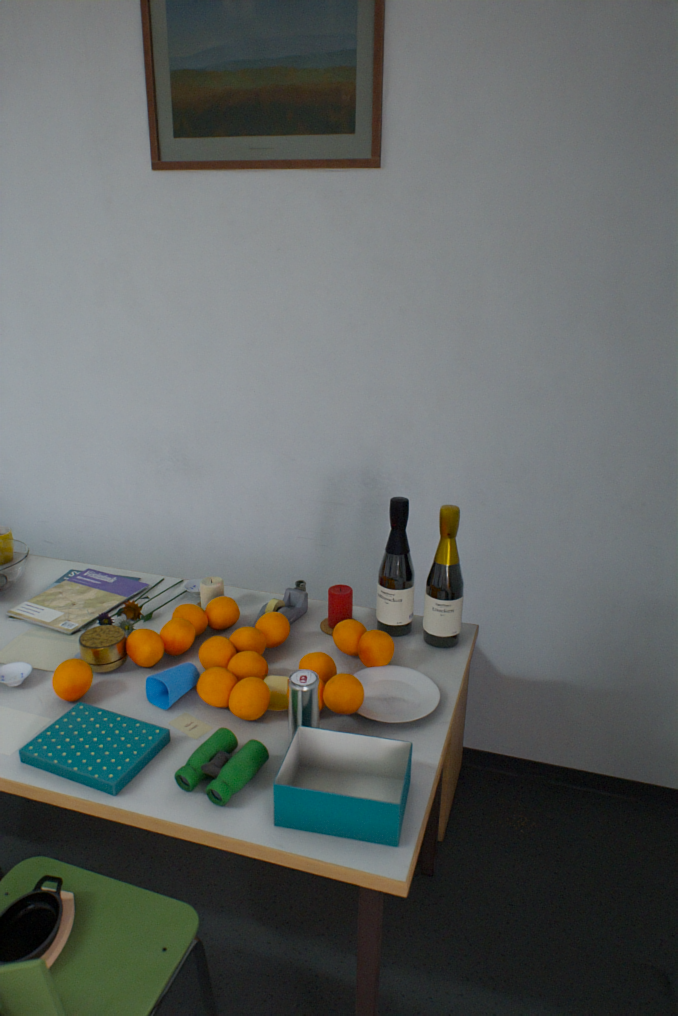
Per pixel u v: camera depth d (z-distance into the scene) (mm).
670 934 1853
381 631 1612
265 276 2076
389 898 1948
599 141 1728
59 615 1803
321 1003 1681
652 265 1784
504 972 1755
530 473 2046
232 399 2237
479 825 2188
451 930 1860
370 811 1143
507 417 2012
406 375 2055
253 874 2015
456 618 1675
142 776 1298
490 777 2380
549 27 1680
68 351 2349
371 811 1142
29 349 2390
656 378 1867
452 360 2003
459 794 2307
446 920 1887
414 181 1877
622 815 2230
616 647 2145
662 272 1782
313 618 1823
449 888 1979
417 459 2129
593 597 2114
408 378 2056
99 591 1921
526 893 1966
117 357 2304
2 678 1548
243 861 2056
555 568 2118
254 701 1416
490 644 2263
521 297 1897
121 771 1270
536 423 1994
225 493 2357
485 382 1997
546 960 1785
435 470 2124
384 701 1498
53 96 2079
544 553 2113
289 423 2209
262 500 2326
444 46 1755
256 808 1231
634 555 2038
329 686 1416
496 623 2232
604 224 1784
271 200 1999
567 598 2138
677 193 1717
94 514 2540
